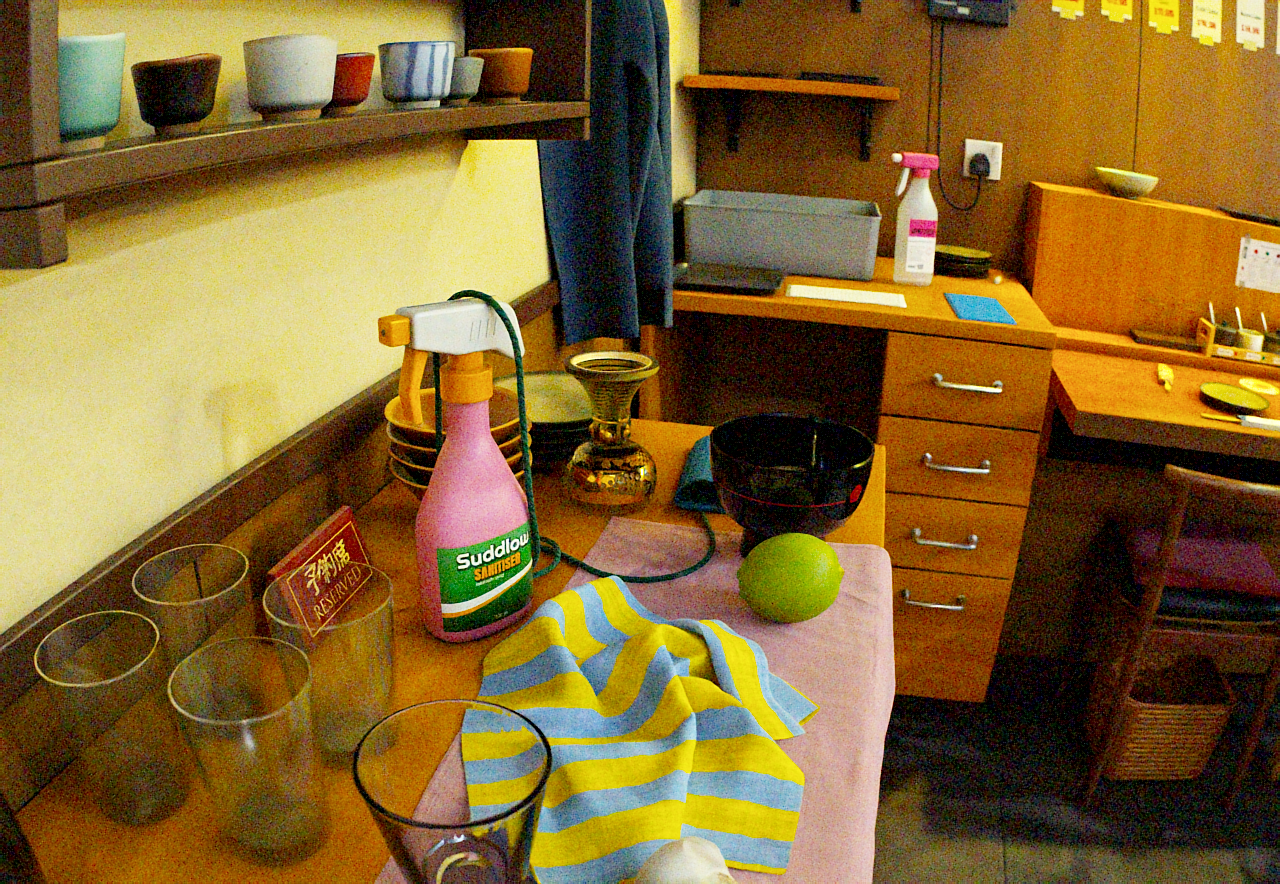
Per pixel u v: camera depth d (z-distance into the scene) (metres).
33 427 0.434
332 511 0.771
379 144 0.767
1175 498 1.362
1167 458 1.767
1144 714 1.556
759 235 1.819
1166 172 1.869
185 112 0.420
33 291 0.421
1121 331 1.862
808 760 0.510
